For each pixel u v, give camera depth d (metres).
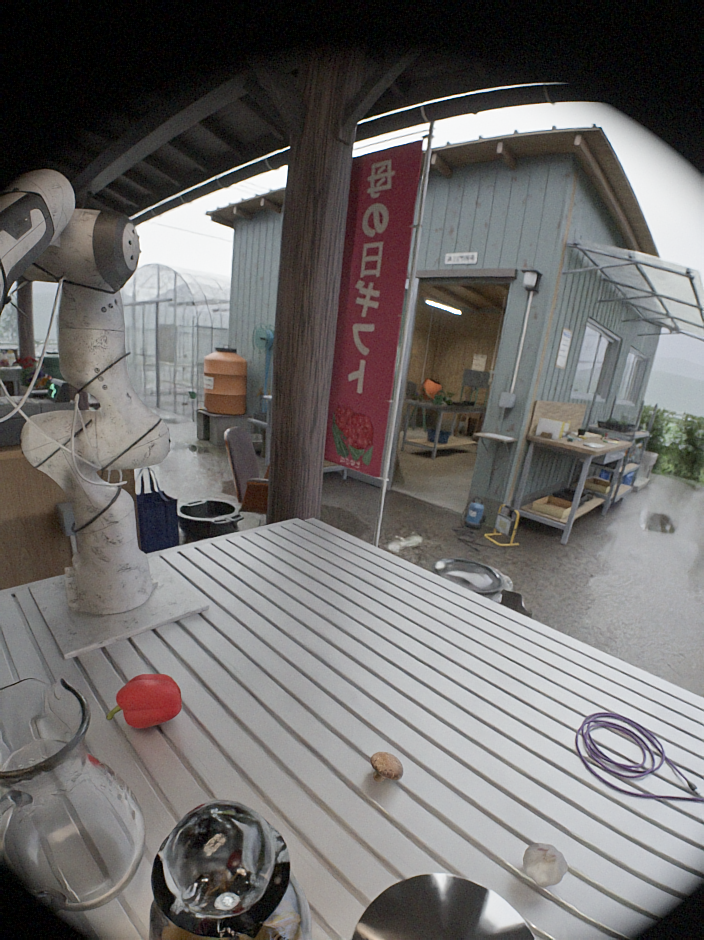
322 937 0.376
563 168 2.798
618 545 3.798
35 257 0.360
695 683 1.990
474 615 0.993
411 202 1.695
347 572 1.132
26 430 0.663
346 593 1.021
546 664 0.855
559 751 0.637
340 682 0.738
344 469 4.728
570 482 4.981
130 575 0.830
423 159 3.319
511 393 3.399
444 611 1.003
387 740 0.640
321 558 1.193
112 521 0.769
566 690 0.785
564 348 3.632
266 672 0.746
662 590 2.992
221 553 1.142
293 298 1.562
